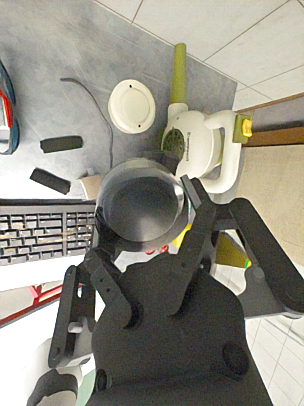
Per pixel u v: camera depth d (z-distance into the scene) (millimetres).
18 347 487
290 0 269
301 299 61
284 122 1448
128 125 356
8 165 312
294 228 1182
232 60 417
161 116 422
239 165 1578
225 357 65
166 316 79
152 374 68
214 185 308
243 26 323
